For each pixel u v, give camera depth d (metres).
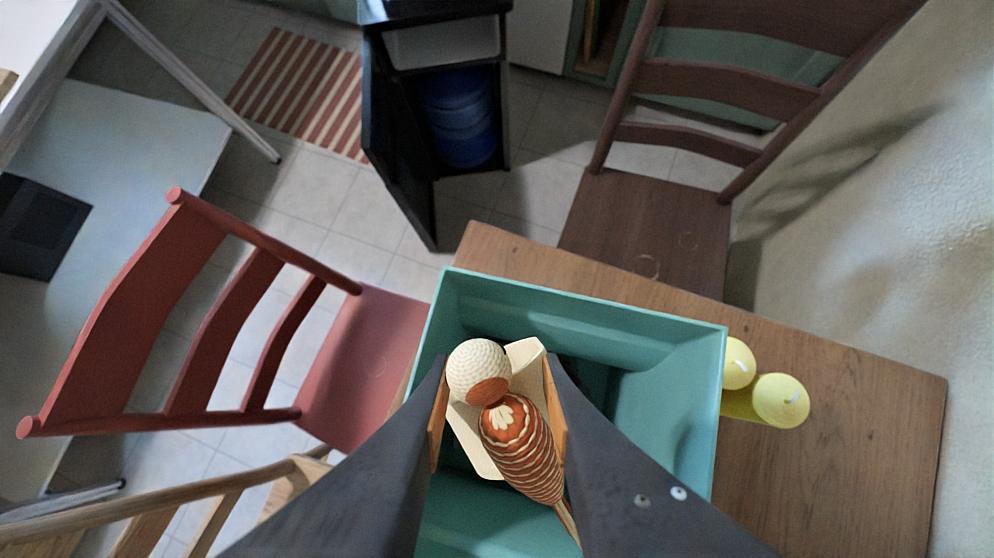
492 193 1.447
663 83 0.689
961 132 0.631
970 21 0.691
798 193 1.038
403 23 0.797
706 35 1.087
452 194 1.459
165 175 1.304
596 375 0.534
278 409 0.784
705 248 0.875
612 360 0.376
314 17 1.735
